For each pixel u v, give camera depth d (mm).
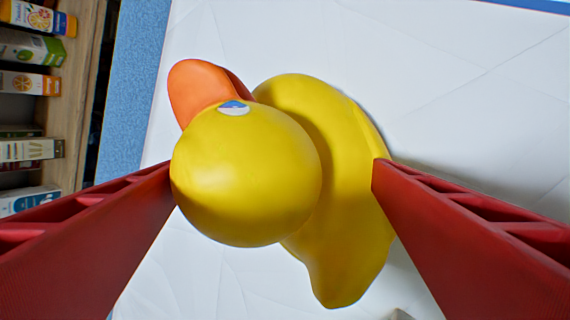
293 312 166
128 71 221
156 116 205
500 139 113
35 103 1181
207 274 196
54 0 1029
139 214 68
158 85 201
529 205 110
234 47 168
